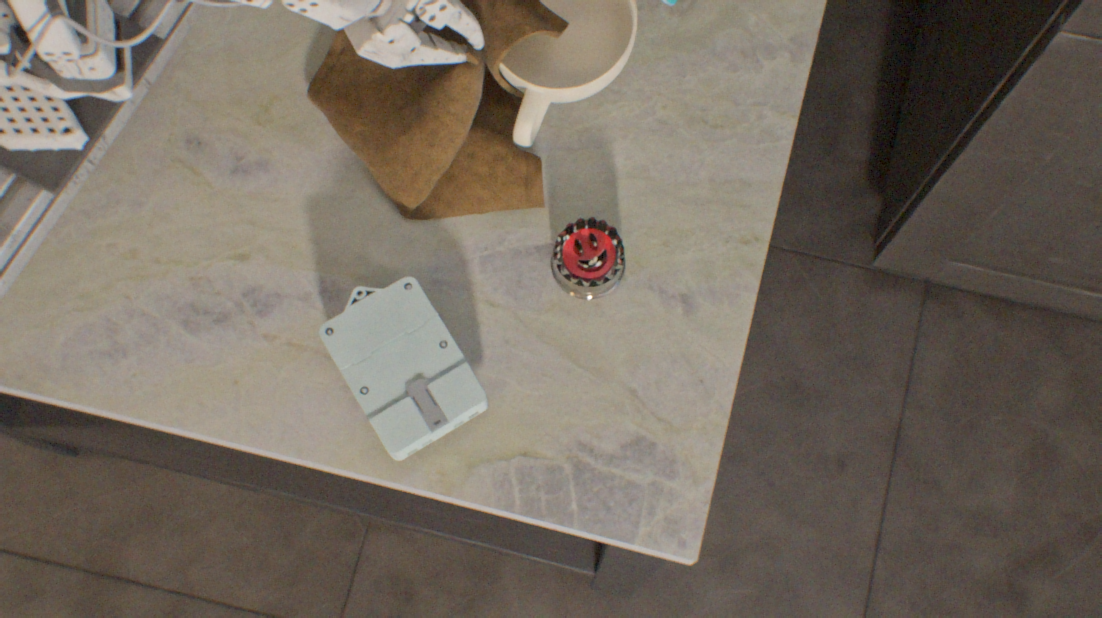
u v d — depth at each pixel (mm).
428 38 927
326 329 929
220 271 986
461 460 949
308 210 997
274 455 966
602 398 959
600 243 962
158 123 1015
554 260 958
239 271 986
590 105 1016
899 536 1639
